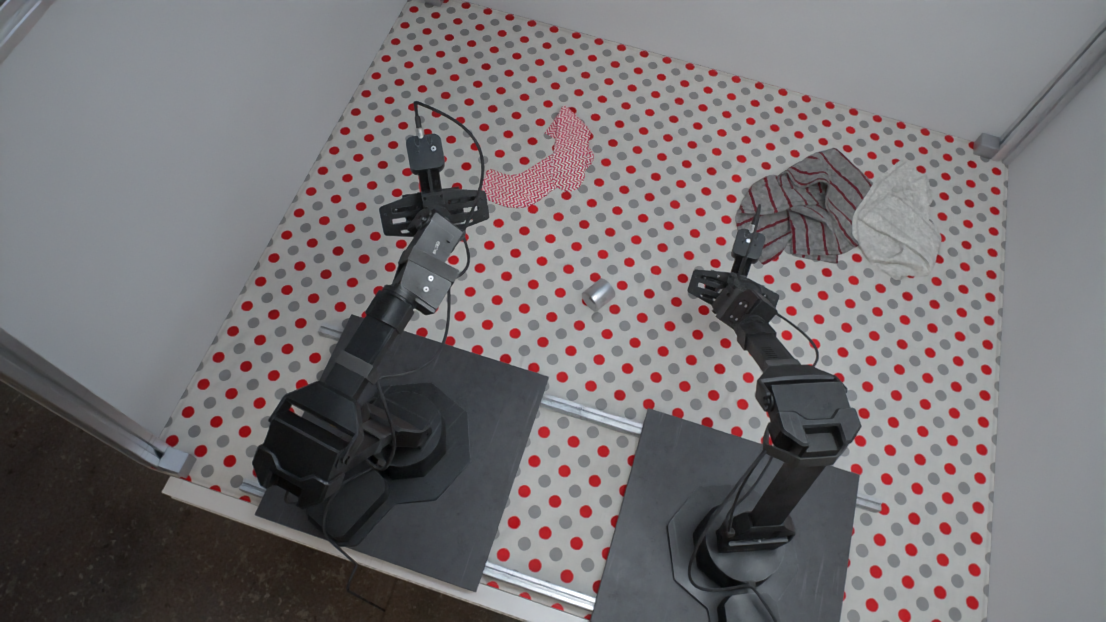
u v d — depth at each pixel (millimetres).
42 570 1847
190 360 1319
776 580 1208
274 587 1861
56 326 973
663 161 1610
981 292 1508
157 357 1218
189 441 1292
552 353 1400
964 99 1593
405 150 1587
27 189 861
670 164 1607
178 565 1871
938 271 1525
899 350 1441
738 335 1088
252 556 1890
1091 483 1082
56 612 1807
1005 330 1457
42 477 1946
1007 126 1617
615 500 1287
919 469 1339
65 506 1918
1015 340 1410
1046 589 1108
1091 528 1053
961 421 1384
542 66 1710
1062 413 1200
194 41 1072
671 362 1405
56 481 1944
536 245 1501
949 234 1567
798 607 1200
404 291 919
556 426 1339
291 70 1359
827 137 1664
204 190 1207
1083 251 1277
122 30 931
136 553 1878
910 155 1654
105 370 1098
